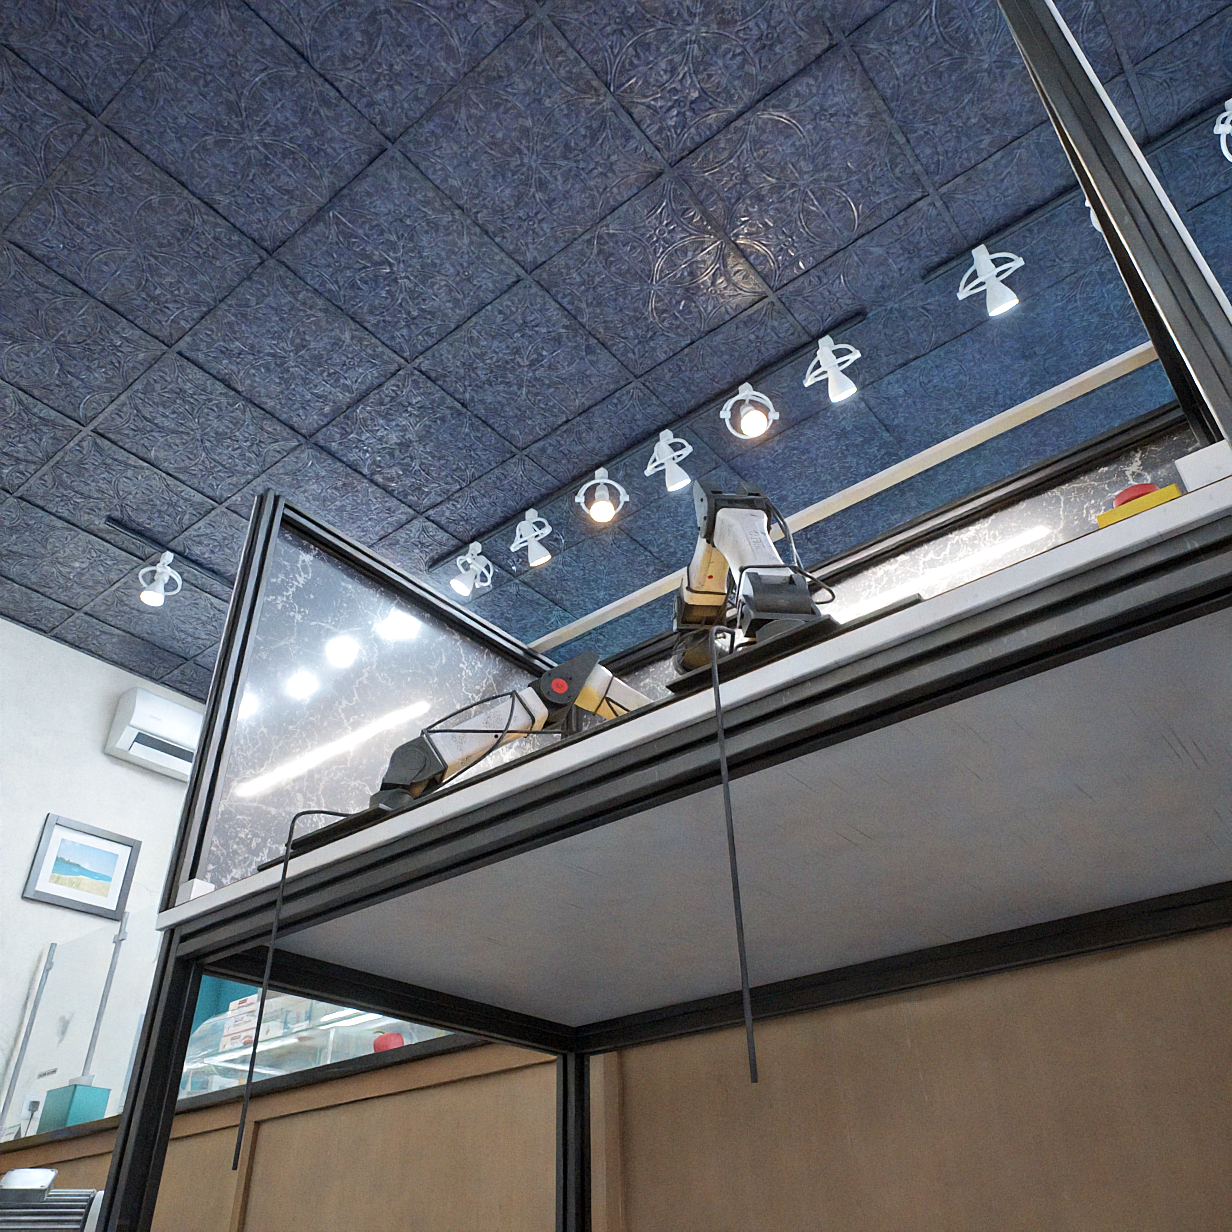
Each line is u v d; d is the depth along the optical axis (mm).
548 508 4458
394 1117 2504
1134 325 3710
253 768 1763
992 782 1162
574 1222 1874
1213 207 3320
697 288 3528
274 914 1351
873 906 1505
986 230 3365
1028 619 855
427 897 1427
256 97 2948
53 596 4898
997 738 1073
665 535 4635
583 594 4995
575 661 1614
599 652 5433
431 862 1193
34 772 4871
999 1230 1575
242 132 3030
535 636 5289
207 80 2904
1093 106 1042
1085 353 3813
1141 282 1610
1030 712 1028
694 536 4644
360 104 2969
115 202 3209
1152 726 1059
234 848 1674
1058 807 1224
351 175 3152
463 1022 1843
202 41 2814
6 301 3504
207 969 1527
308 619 1998
